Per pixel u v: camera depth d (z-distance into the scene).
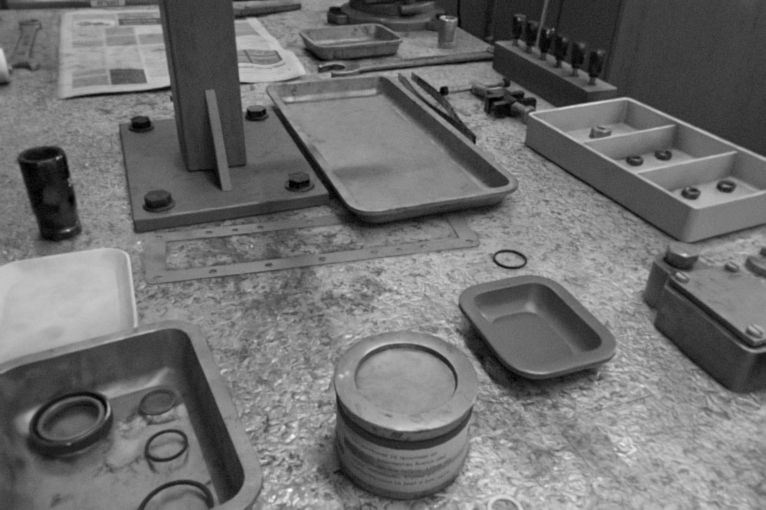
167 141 0.621
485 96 0.735
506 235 0.517
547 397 0.370
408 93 0.729
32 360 0.340
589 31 2.199
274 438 0.340
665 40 2.162
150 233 0.505
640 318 0.433
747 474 0.330
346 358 0.322
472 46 0.969
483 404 0.364
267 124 0.664
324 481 0.318
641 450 0.341
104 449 0.330
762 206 0.528
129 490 0.310
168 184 0.548
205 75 0.530
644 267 0.484
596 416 0.359
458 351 0.328
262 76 0.815
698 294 0.397
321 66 0.844
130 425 0.343
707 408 0.367
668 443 0.345
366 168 0.609
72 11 1.064
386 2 1.033
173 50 0.513
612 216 0.548
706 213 0.502
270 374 0.379
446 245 0.502
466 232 0.519
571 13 2.269
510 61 0.836
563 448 0.340
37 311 0.419
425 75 0.849
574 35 2.273
